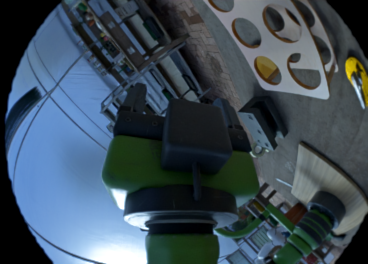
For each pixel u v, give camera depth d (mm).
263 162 670
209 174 85
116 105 2109
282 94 274
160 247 60
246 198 89
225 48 313
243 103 450
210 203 66
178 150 67
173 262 53
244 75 340
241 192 85
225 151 71
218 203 68
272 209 425
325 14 62
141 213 62
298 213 532
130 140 85
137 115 100
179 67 2565
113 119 2209
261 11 92
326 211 257
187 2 1221
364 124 104
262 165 712
